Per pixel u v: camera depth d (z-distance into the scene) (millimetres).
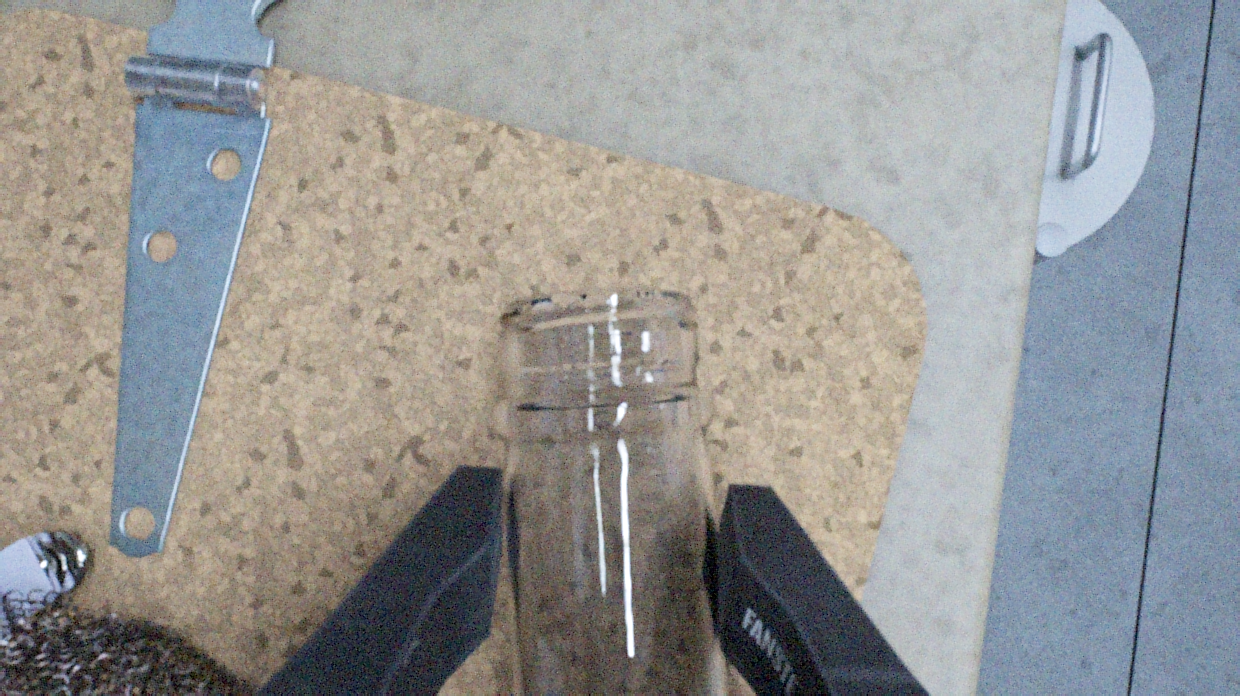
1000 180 202
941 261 201
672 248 200
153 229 205
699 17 208
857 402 196
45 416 205
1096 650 1055
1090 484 1068
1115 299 1080
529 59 209
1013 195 201
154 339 203
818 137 204
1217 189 1082
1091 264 1084
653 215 201
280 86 207
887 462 195
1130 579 1058
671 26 208
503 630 197
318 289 204
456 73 210
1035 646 1059
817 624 140
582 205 202
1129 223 1084
